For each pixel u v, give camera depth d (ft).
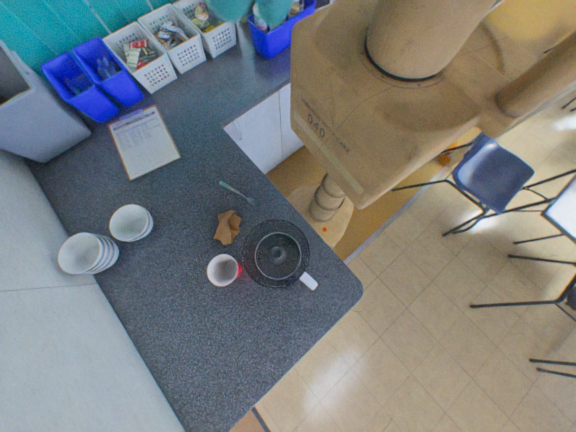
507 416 4.305
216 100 2.970
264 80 3.076
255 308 2.251
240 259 2.386
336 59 1.151
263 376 2.086
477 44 1.192
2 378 1.251
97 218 2.494
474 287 4.971
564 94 3.375
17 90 2.590
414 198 5.544
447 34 0.879
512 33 7.210
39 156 2.572
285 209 2.552
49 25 2.631
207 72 3.103
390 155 1.136
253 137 3.744
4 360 1.309
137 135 2.788
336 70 1.139
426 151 1.003
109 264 2.181
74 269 2.044
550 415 4.319
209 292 2.289
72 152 2.724
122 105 2.928
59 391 1.424
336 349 4.590
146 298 2.265
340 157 1.588
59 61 2.623
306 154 5.868
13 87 2.552
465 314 4.810
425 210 5.469
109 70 2.740
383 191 1.430
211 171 2.675
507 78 1.092
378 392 4.387
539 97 0.911
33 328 1.546
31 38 2.621
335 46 1.176
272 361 2.121
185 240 2.437
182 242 2.430
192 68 3.120
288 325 2.211
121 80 2.613
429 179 5.707
